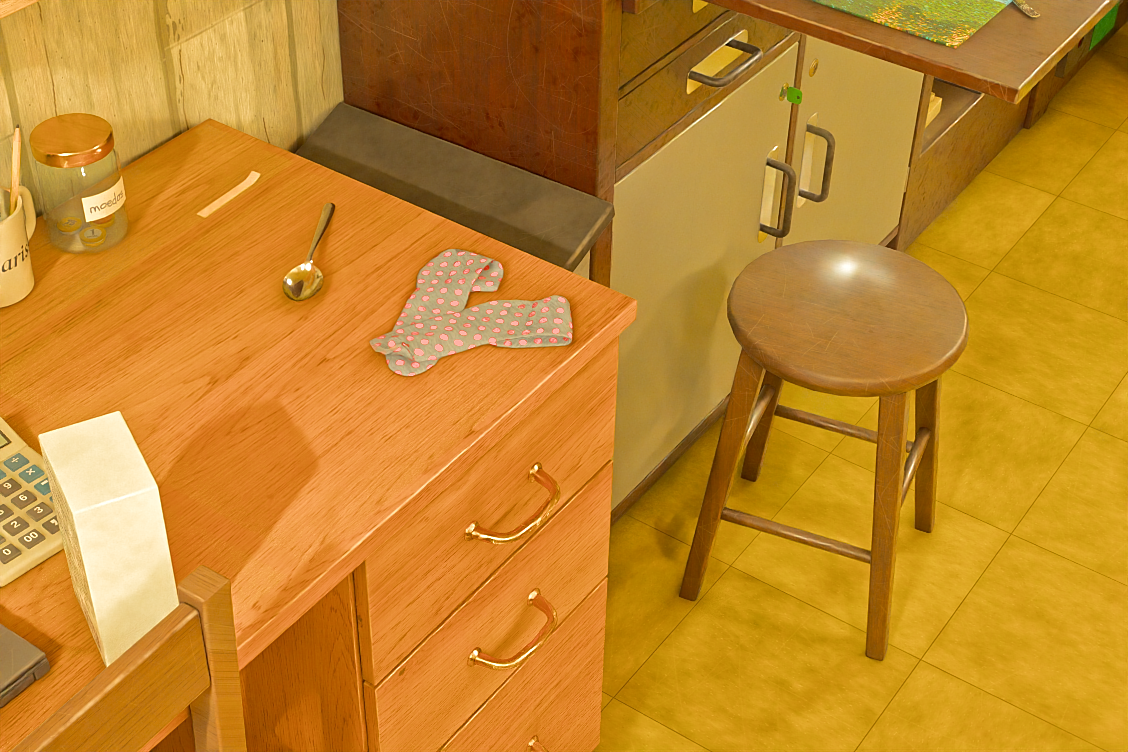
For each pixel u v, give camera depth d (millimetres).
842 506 2548
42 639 1325
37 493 1433
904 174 2877
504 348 1618
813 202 2575
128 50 1819
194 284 1688
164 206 1793
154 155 1870
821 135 2441
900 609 2388
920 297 2193
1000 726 2230
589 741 2061
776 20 1761
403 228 1770
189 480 1468
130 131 1868
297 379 1576
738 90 2202
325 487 1464
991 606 2396
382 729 1593
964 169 3180
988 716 2243
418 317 1647
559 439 1671
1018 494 2576
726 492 2275
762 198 2400
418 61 2041
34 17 1696
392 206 1801
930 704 2257
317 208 1796
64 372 1578
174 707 1209
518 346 1617
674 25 1988
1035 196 3215
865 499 2561
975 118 3117
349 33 2086
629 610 2377
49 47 1727
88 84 1790
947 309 2173
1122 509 2554
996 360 2827
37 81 1731
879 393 2072
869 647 2309
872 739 2210
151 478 1222
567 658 1903
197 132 1909
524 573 1722
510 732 1849
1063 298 2965
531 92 1958
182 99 1917
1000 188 3235
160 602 1283
